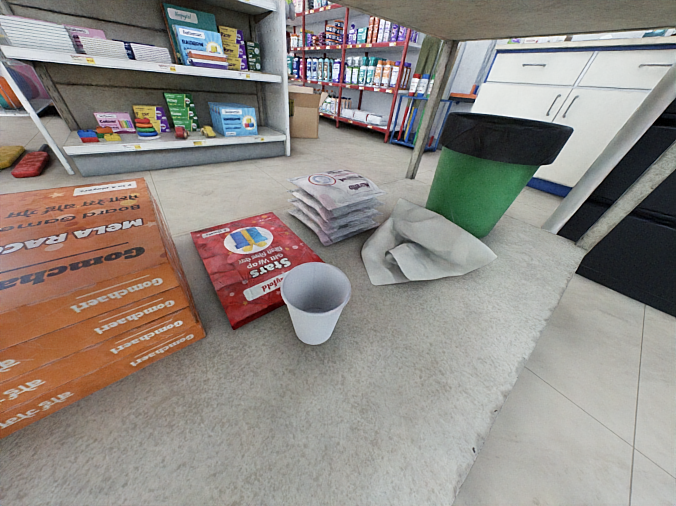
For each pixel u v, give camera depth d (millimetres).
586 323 658
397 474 214
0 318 167
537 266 500
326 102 3125
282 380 271
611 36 1319
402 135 2725
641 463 410
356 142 2408
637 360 575
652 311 720
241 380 268
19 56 893
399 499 202
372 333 332
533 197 1472
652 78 1116
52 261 209
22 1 1018
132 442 218
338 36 2749
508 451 406
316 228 513
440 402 266
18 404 207
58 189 320
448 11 424
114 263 213
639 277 732
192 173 1335
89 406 237
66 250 222
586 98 1280
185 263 418
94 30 1133
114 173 1235
